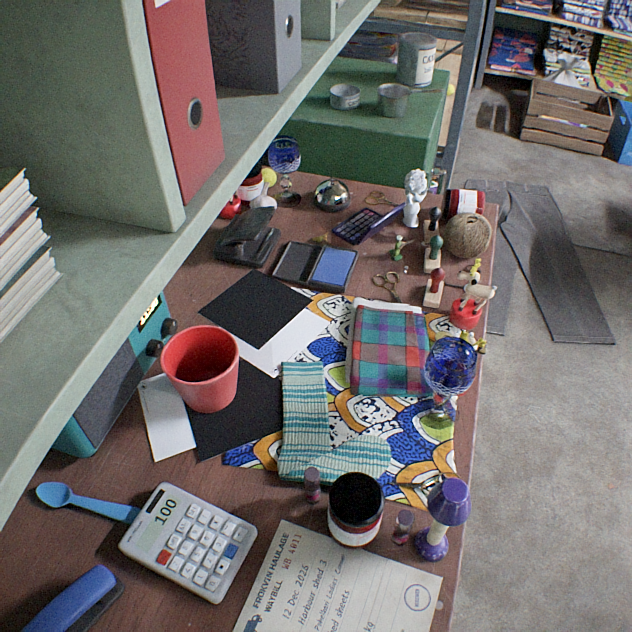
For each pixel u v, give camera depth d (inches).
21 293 11.53
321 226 42.42
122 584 23.08
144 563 23.53
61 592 21.00
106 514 25.44
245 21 18.10
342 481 23.90
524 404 66.02
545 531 54.73
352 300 36.45
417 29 57.26
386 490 26.85
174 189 13.29
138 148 12.07
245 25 18.21
